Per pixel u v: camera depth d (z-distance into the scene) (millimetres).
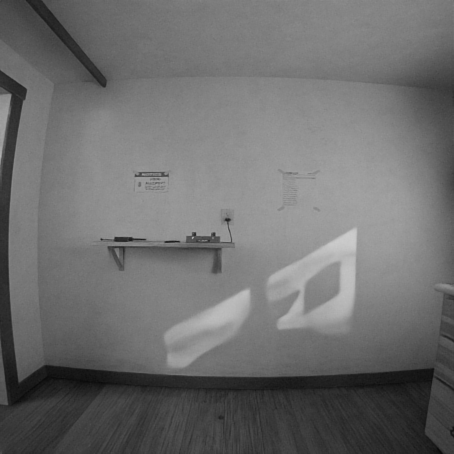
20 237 1701
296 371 1849
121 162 1890
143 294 1867
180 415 1498
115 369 1854
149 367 1854
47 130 1899
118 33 1383
